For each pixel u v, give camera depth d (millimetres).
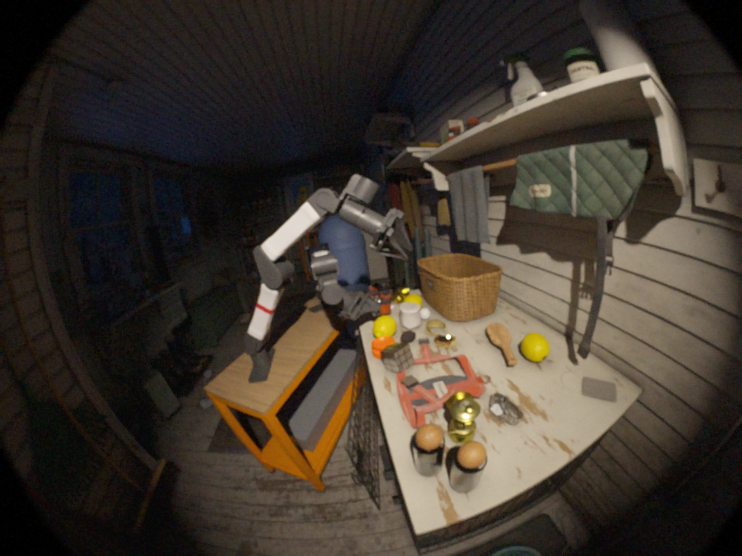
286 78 1148
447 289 760
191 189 2146
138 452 487
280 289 610
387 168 1397
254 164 3055
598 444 390
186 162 1889
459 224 929
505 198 766
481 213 756
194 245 2298
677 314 226
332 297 630
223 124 1479
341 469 844
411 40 929
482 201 735
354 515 621
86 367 583
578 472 462
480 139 581
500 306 852
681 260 210
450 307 783
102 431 346
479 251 1044
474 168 725
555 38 266
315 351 819
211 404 1216
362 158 3886
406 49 1034
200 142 1605
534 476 248
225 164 2555
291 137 2426
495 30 420
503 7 318
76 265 595
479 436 360
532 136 498
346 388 1178
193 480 646
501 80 542
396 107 1335
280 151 2844
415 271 2157
